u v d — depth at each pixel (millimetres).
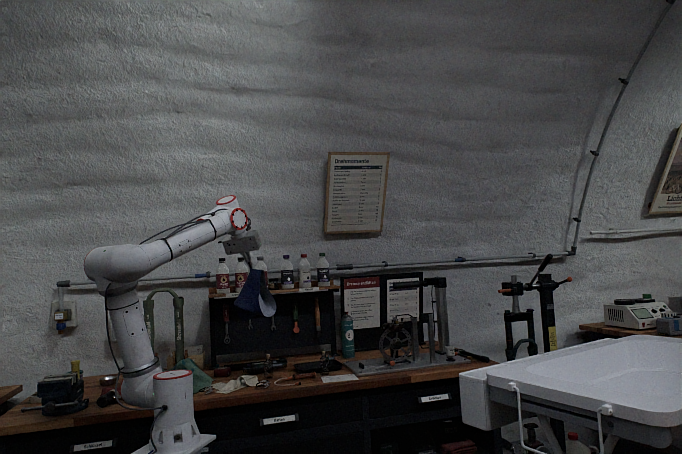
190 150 2272
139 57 2008
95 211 2285
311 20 2059
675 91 2778
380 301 2641
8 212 2178
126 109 2106
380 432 2311
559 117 2683
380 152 2479
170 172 2286
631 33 2451
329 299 2552
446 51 2298
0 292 2269
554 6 2262
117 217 2316
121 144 2177
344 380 1996
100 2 1852
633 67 2528
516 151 2719
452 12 2184
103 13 1881
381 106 2386
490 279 2949
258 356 2617
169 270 2440
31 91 1990
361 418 1979
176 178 2307
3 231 2206
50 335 2352
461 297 2909
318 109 2322
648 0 2343
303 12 2031
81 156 2159
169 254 1479
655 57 2596
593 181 2953
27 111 2017
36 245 2263
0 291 2268
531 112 2618
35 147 2097
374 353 2523
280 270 2539
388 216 2677
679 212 3174
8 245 2229
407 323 2235
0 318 2295
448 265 2857
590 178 2856
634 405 1040
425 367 2128
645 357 1715
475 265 2902
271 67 2153
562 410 1193
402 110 2422
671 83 2732
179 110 2173
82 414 1726
